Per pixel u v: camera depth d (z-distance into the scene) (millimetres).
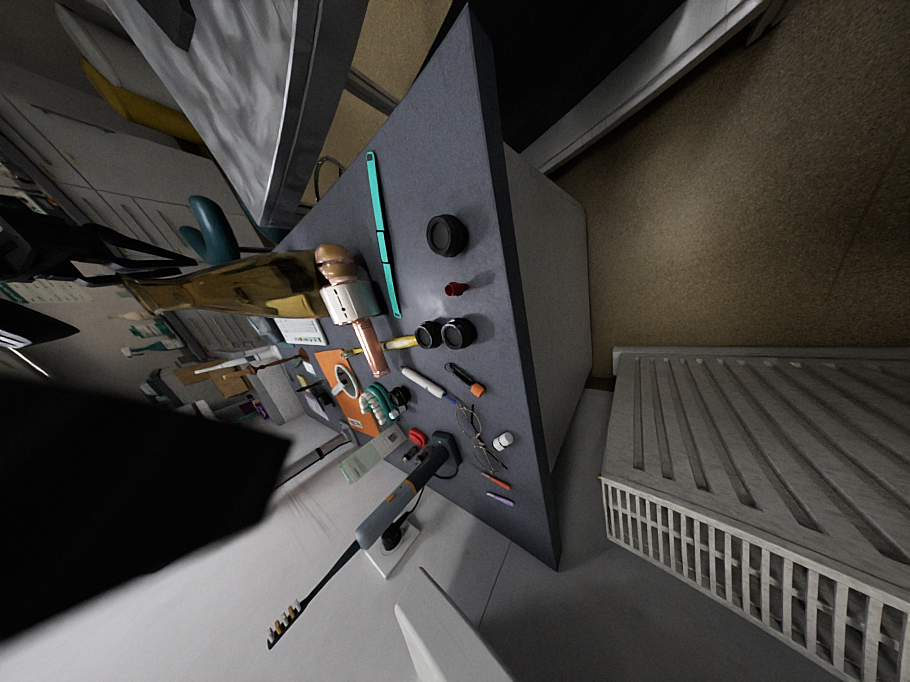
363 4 255
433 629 273
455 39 193
